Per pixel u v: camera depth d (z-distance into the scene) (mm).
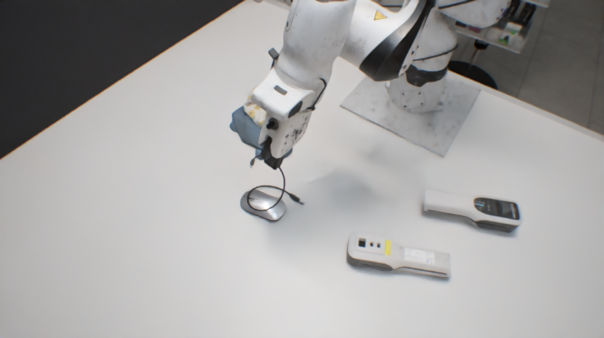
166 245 747
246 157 895
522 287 705
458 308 679
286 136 573
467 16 723
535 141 947
